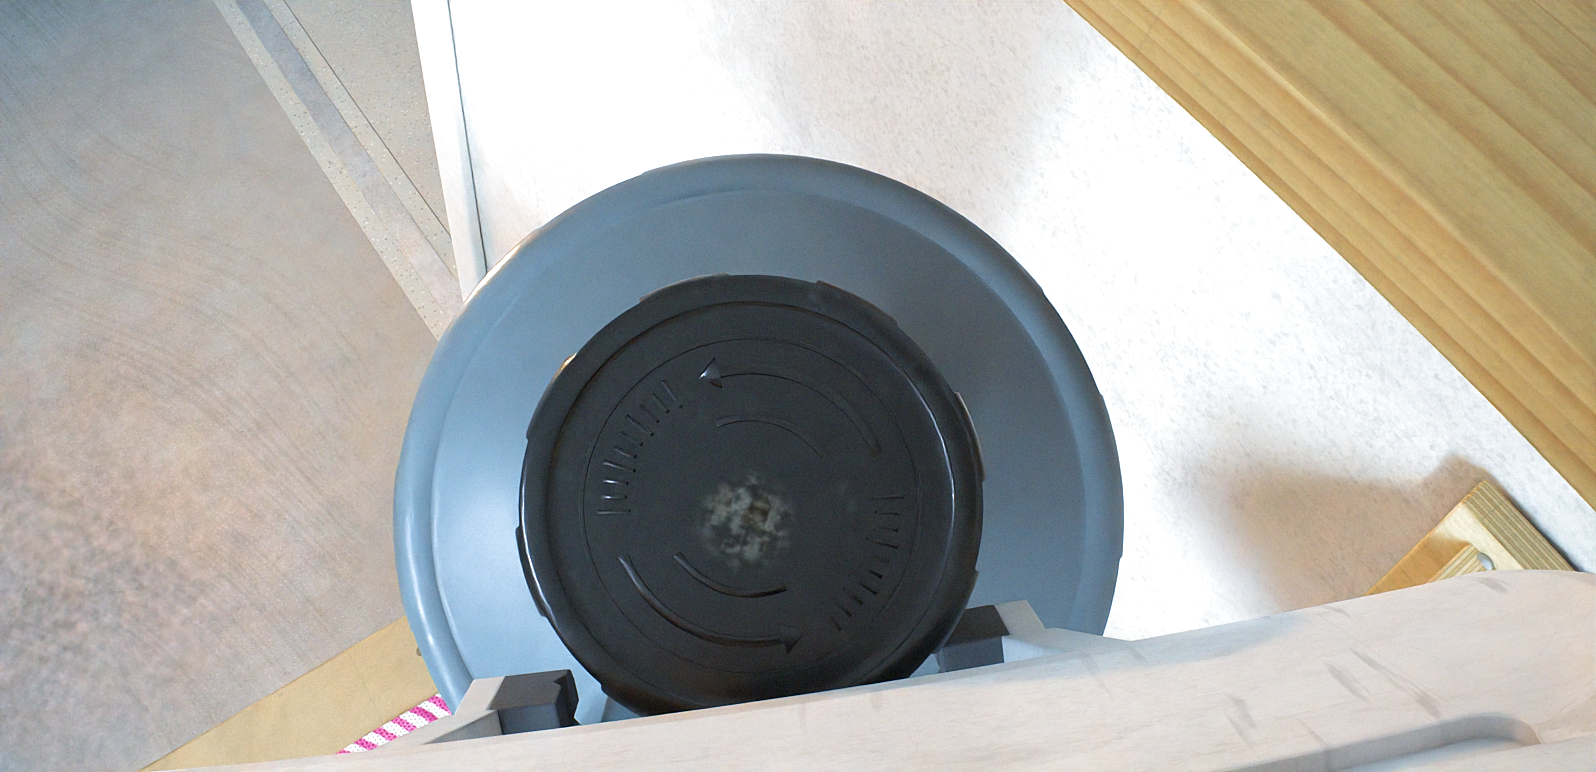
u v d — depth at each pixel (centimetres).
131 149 194.2
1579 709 11.2
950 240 25.7
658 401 17.6
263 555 162.1
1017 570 24.5
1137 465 60.4
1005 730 13.3
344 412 174.1
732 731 14.2
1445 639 13.5
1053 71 52.3
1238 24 18.9
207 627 156.2
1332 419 48.5
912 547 17.4
